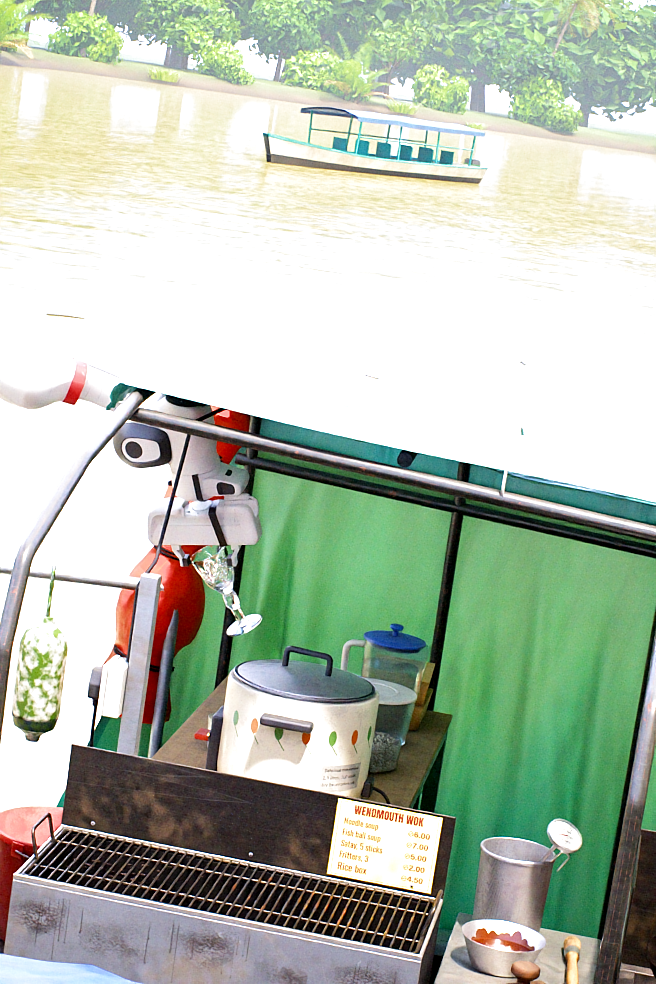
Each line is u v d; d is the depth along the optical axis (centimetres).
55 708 504.4
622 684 498.8
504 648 501.5
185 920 341.9
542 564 495.0
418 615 502.6
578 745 508.3
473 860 516.5
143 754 518.0
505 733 507.6
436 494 495.7
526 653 501.0
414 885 362.2
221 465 418.2
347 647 462.9
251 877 359.4
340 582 504.7
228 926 341.0
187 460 412.2
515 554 495.6
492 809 513.8
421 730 475.3
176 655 511.6
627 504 489.6
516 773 507.7
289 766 404.4
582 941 376.4
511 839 377.1
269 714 402.8
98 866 369.3
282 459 499.5
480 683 506.6
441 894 350.9
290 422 377.6
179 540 421.8
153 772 366.5
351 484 493.2
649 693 321.0
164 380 384.3
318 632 508.2
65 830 368.5
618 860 318.2
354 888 363.6
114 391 384.7
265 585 502.4
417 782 439.3
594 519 372.7
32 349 415.1
